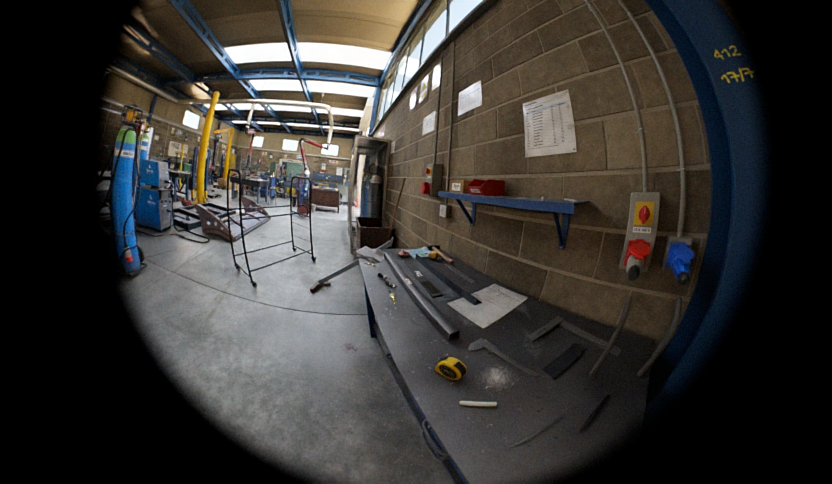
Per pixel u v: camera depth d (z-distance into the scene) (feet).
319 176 37.660
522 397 0.403
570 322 1.128
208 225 3.884
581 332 0.877
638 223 0.846
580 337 0.823
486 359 0.926
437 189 4.859
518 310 1.680
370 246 7.510
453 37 4.904
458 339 1.263
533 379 0.549
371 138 10.122
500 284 2.482
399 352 1.023
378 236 7.718
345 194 26.174
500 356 0.927
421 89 7.118
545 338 1.024
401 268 2.793
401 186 7.467
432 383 0.669
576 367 0.484
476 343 1.163
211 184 13.632
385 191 10.358
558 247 1.876
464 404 0.434
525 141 2.655
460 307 1.894
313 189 18.613
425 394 0.549
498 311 1.730
